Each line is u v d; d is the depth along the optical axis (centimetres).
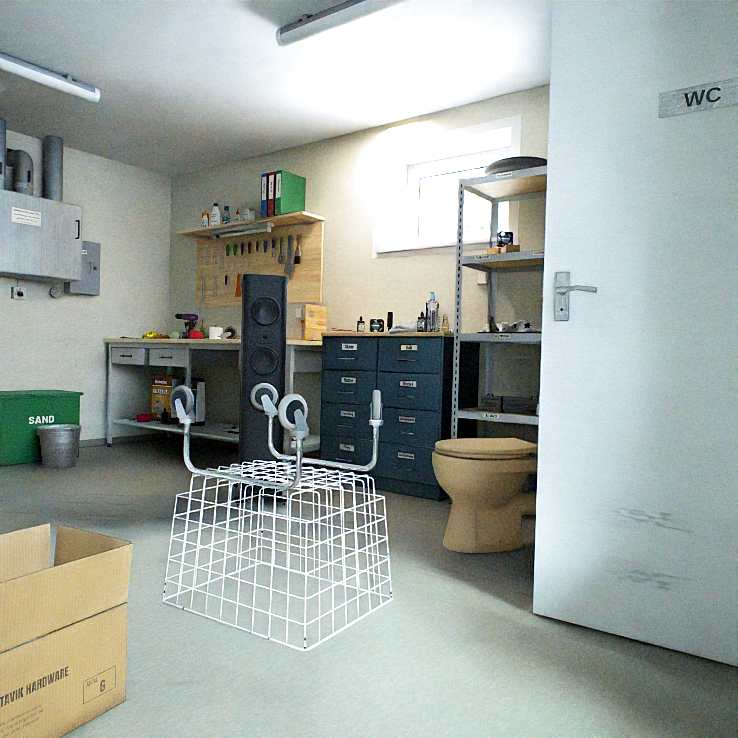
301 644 175.3
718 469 170.0
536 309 367.1
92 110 421.5
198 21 304.6
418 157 438.7
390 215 442.7
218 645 173.4
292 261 477.7
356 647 174.4
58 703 129.3
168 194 574.4
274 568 237.1
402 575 233.2
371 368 383.6
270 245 494.6
